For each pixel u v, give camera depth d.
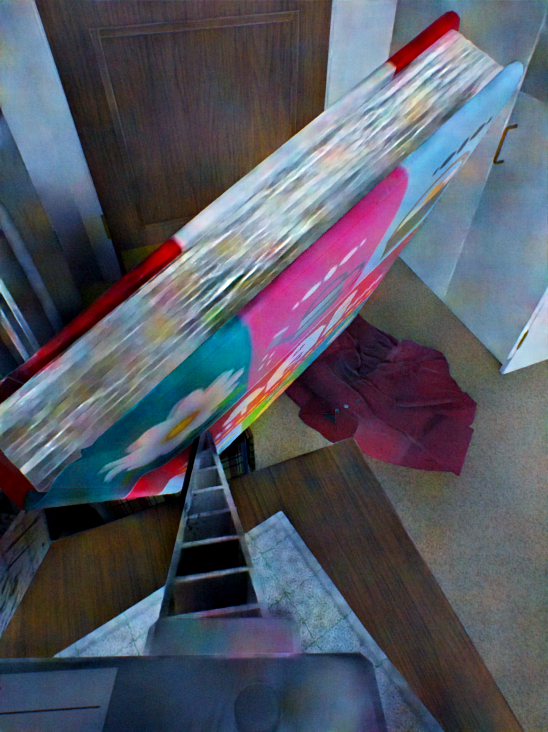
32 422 0.088
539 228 1.251
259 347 0.113
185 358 0.094
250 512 0.499
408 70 0.122
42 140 1.467
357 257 0.125
